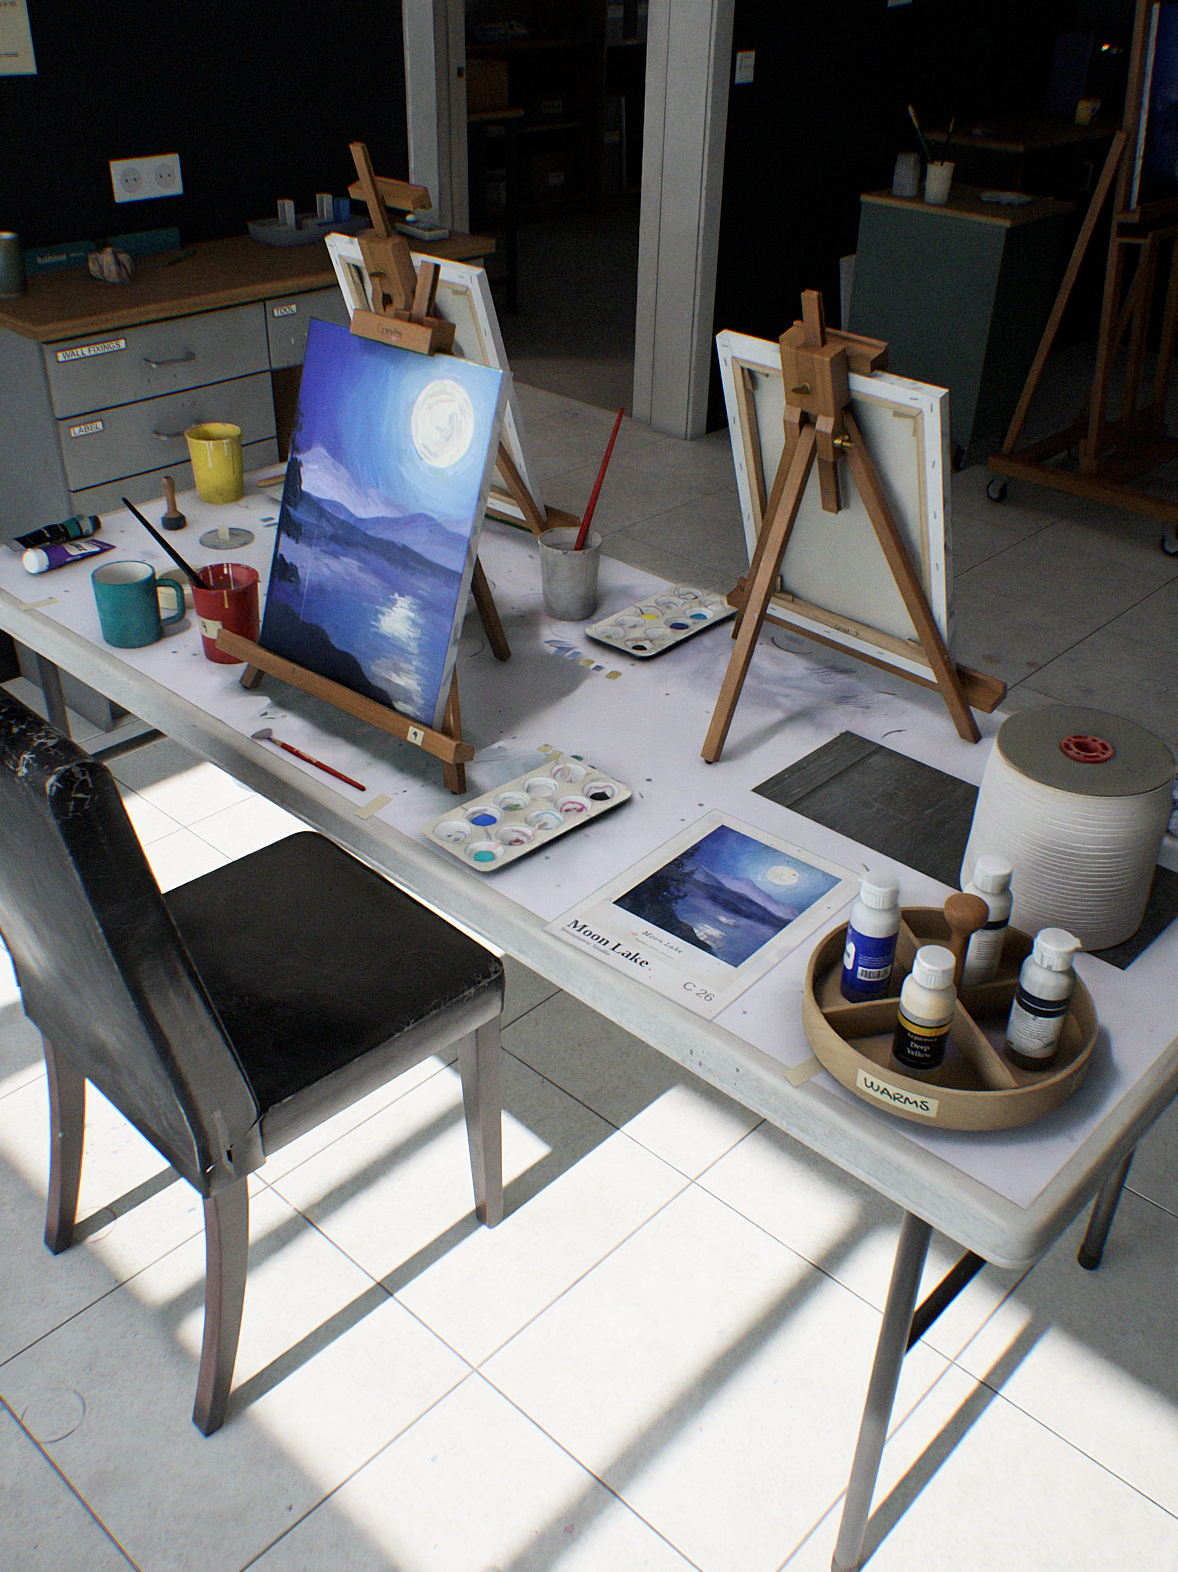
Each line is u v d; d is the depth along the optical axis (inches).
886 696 73.56
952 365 180.82
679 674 75.02
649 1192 83.01
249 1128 61.96
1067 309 228.48
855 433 62.32
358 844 63.70
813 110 187.87
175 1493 66.93
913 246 178.28
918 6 195.91
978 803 57.27
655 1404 71.48
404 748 67.97
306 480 66.68
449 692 63.80
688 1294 77.09
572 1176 83.88
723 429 199.17
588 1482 67.91
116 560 85.48
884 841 62.28
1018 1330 75.69
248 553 86.85
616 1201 82.38
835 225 201.18
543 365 223.02
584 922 56.96
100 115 119.38
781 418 66.44
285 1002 67.83
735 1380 72.74
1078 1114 48.73
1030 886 55.23
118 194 122.76
